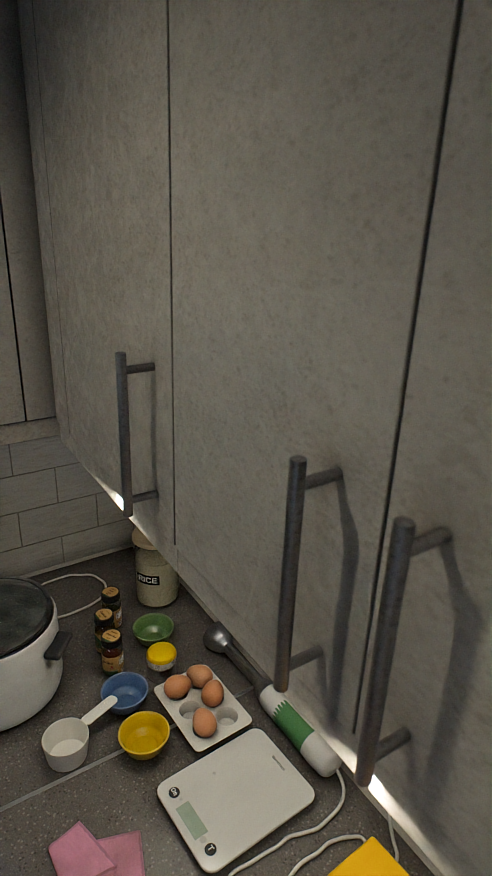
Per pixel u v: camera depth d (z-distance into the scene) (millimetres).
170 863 875
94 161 686
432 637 365
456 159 291
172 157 529
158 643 1216
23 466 1406
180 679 1128
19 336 997
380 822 944
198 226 513
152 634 1319
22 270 964
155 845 898
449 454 328
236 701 1127
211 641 1256
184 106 496
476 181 284
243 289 471
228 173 459
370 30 320
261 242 439
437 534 333
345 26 334
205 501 602
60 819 930
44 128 818
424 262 323
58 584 1484
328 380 403
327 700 478
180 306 569
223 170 465
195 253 526
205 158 483
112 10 576
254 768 1005
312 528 451
